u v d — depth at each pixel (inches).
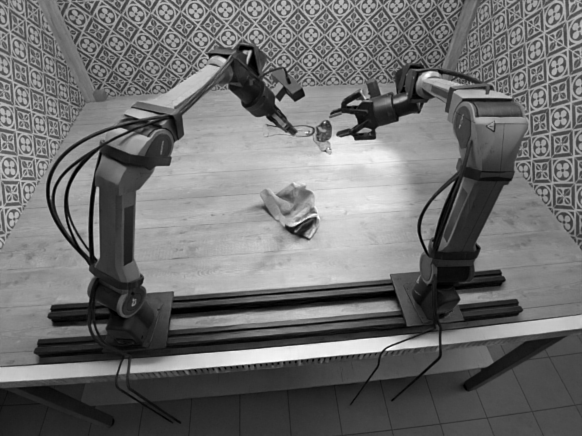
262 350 27.28
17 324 28.43
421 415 51.62
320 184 40.13
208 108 51.36
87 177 41.00
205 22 46.95
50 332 28.00
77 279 31.46
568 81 33.75
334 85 56.13
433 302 24.47
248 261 32.88
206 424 50.87
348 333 28.10
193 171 41.68
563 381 54.54
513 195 38.94
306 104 52.09
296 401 53.08
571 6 32.54
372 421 51.14
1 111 34.82
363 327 27.32
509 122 18.37
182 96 22.30
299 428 50.56
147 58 49.96
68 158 43.47
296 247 34.00
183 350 27.13
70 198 38.60
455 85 22.84
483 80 47.28
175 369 26.25
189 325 28.54
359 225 35.92
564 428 49.95
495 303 28.56
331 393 53.86
